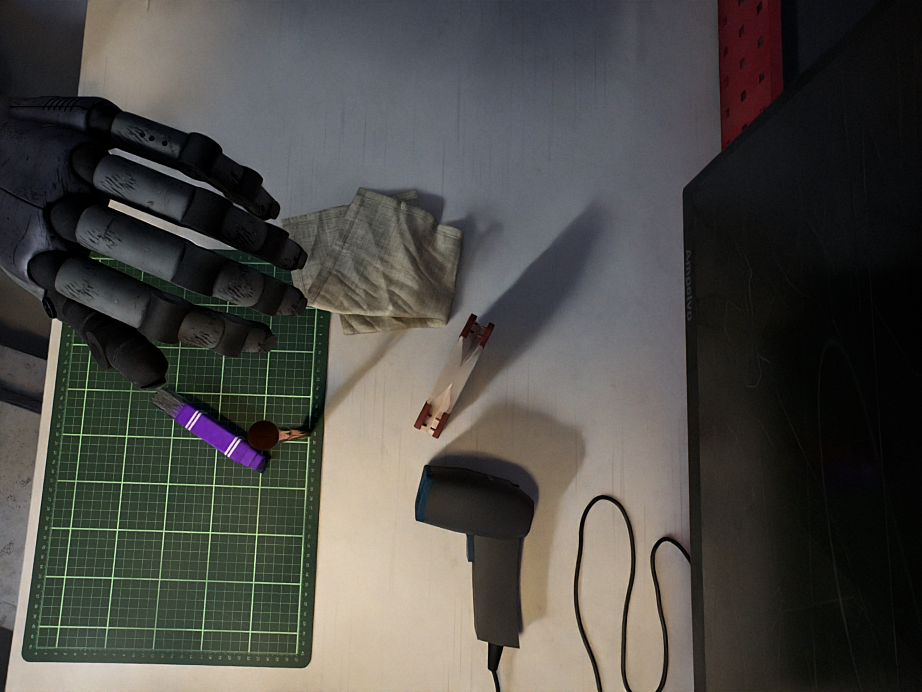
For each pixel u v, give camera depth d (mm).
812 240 197
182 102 743
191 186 414
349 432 691
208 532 674
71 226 400
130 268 713
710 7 761
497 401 696
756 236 232
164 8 759
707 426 270
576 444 690
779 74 627
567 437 691
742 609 235
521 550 675
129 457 685
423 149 736
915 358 153
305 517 677
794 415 204
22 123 439
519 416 694
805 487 197
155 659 657
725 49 734
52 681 656
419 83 747
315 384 696
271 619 662
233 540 673
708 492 267
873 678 166
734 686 240
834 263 185
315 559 671
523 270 716
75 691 655
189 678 657
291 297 464
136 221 408
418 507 615
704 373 275
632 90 746
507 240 721
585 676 658
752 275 234
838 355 182
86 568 669
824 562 186
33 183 403
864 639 169
